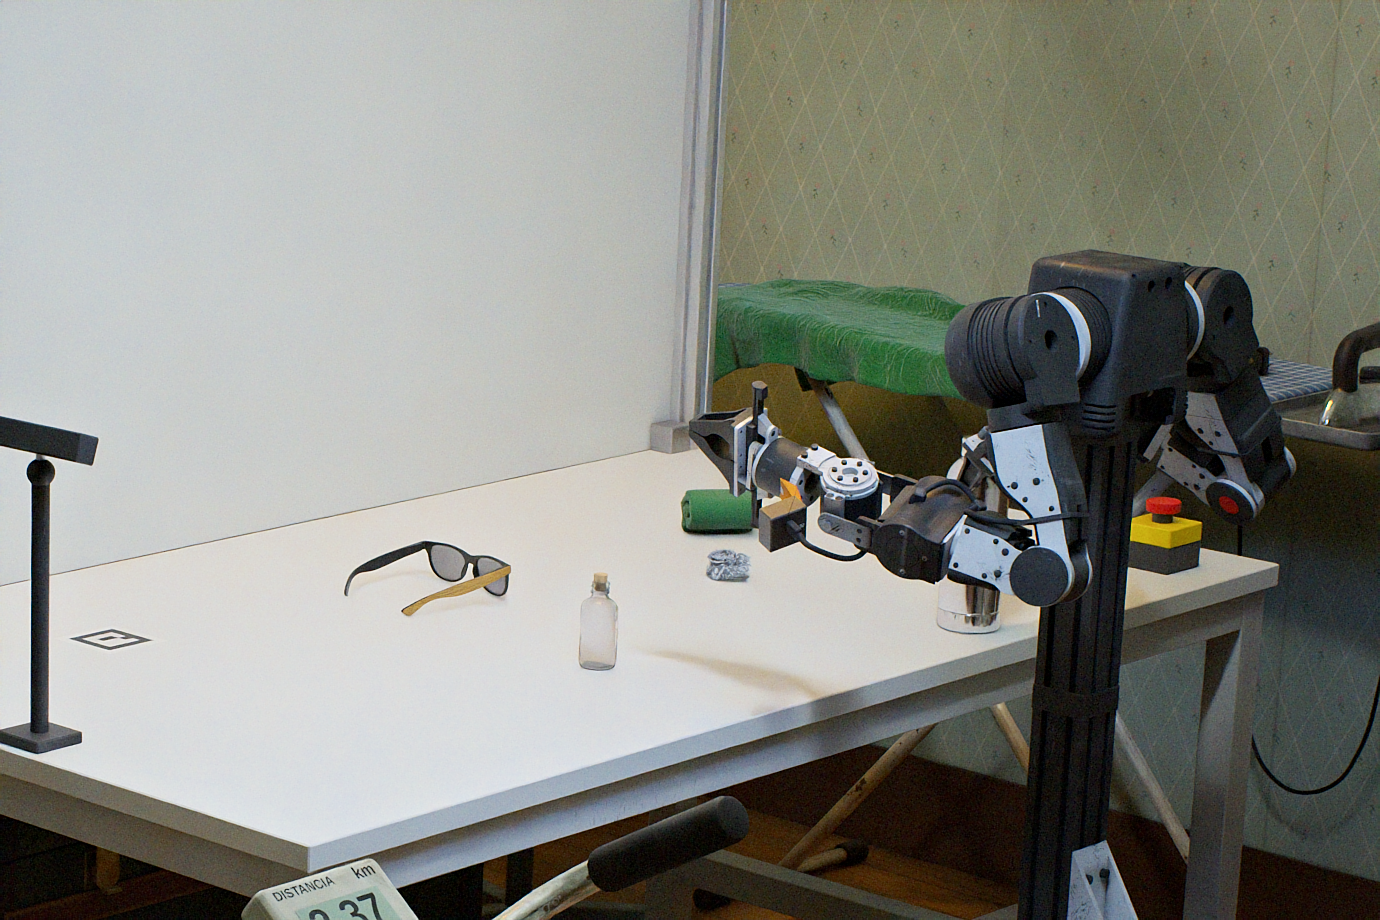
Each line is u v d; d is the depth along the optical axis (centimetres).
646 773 396.9
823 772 623.4
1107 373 389.1
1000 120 579.3
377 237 483.9
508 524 486.2
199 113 458.3
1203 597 464.5
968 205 585.9
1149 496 539.7
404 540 476.8
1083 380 389.3
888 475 395.6
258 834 365.9
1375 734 552.1
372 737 395.7
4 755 389.0
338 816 370.2
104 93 447.2
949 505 389.7
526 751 392.2
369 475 491.5
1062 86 570.6
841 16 596.5
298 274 475.4
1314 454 551.4
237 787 378.3
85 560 459.8
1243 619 474.1
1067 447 385.3
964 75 582.4
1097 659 402.6
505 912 265.5
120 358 457.2
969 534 385.2
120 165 451.1
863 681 420.2
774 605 450.6
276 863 366.4
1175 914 580.6
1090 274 390.5
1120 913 410.3
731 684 417.8
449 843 377.2
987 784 600.9
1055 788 406.6
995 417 384.3
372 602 447.7
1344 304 544.1
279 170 469.5
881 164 595.9
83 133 446.1
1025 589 382.7
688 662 425.9
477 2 488.2
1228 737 478.1
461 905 531.4
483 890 580.2
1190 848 484.6
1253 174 550.8
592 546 476.1
